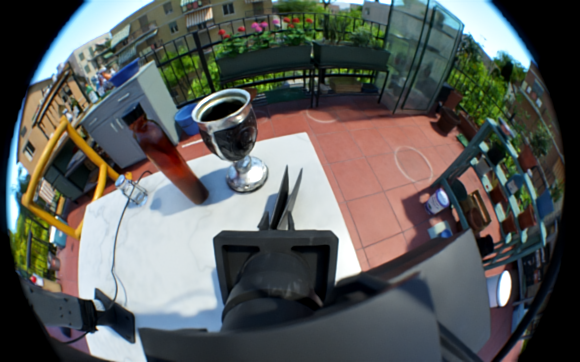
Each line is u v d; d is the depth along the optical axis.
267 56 1.094
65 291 0.611
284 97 1.527
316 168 0.338
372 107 1.661
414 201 1.109
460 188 0.988
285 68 1.218
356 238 1.016
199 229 0.287
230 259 0.142
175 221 0.295
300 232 0.140
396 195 1.140
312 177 0.328
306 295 0.078
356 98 1.744
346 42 1.203
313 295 0.084
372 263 0.935
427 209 1.048
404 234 1.001
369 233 1.025
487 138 1.170
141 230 0.287
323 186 0.318
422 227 1.010
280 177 0.331
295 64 1.215
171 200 0.318
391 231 1.019
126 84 0.715
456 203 0.904
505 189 0.509
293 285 0.083
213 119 0.236
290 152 0.359
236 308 0.069
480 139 0.634
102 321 0.137
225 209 0.304
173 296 0.228
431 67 1.116
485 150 0.666
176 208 0.309
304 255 0.144
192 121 1.390
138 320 0.195
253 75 1.194
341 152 1.338
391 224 1.041
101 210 0.314
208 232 0.284
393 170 1.245
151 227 0.290
